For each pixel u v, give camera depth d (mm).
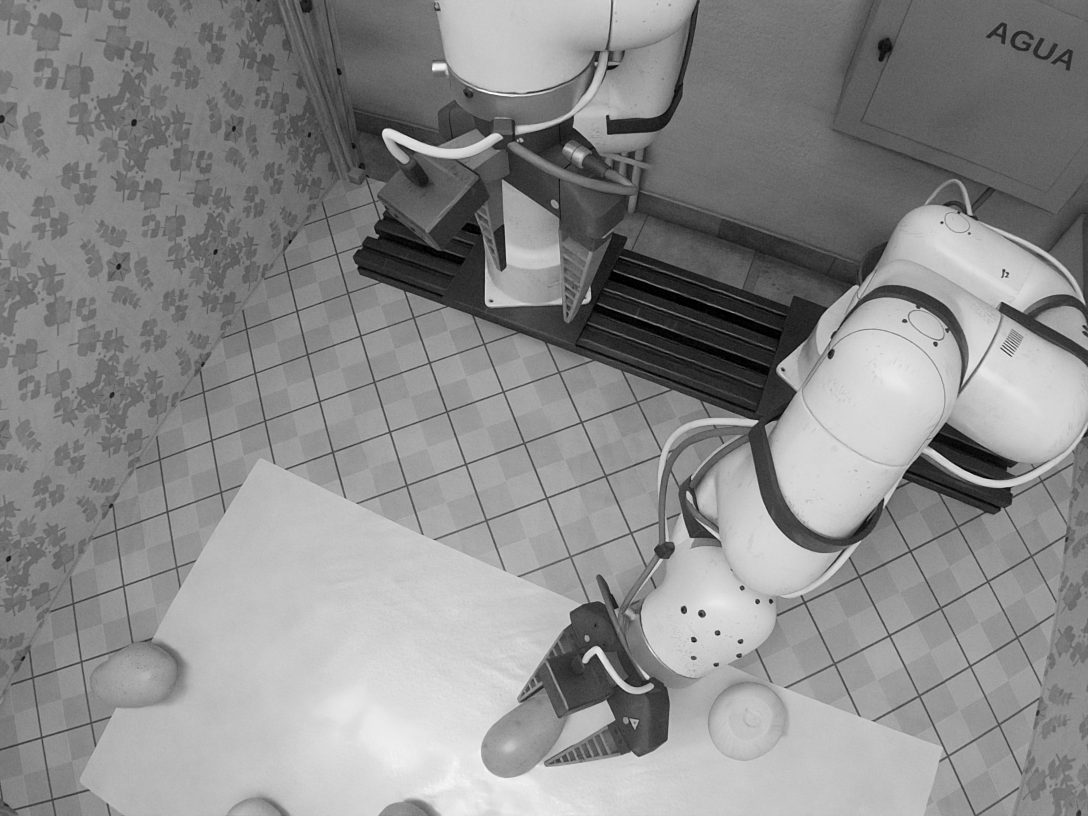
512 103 328
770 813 642
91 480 752
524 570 760
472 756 677
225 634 733
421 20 1746
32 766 664
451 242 915
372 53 1921
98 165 610
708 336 835
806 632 721
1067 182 1159
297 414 849
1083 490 746
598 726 687
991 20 982
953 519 768
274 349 891
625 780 663
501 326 896
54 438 678
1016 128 1124
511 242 790
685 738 679
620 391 851
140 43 594
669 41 541
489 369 869
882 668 700
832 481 379
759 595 476
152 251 724
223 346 895
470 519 787
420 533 781
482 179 370
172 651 724
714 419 460
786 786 653
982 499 750
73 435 704
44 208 569
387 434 834
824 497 386
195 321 837
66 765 667
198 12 643
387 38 1848
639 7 282
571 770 669
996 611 719
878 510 407
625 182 359
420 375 868
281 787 663
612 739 583
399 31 1808
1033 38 969
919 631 715
